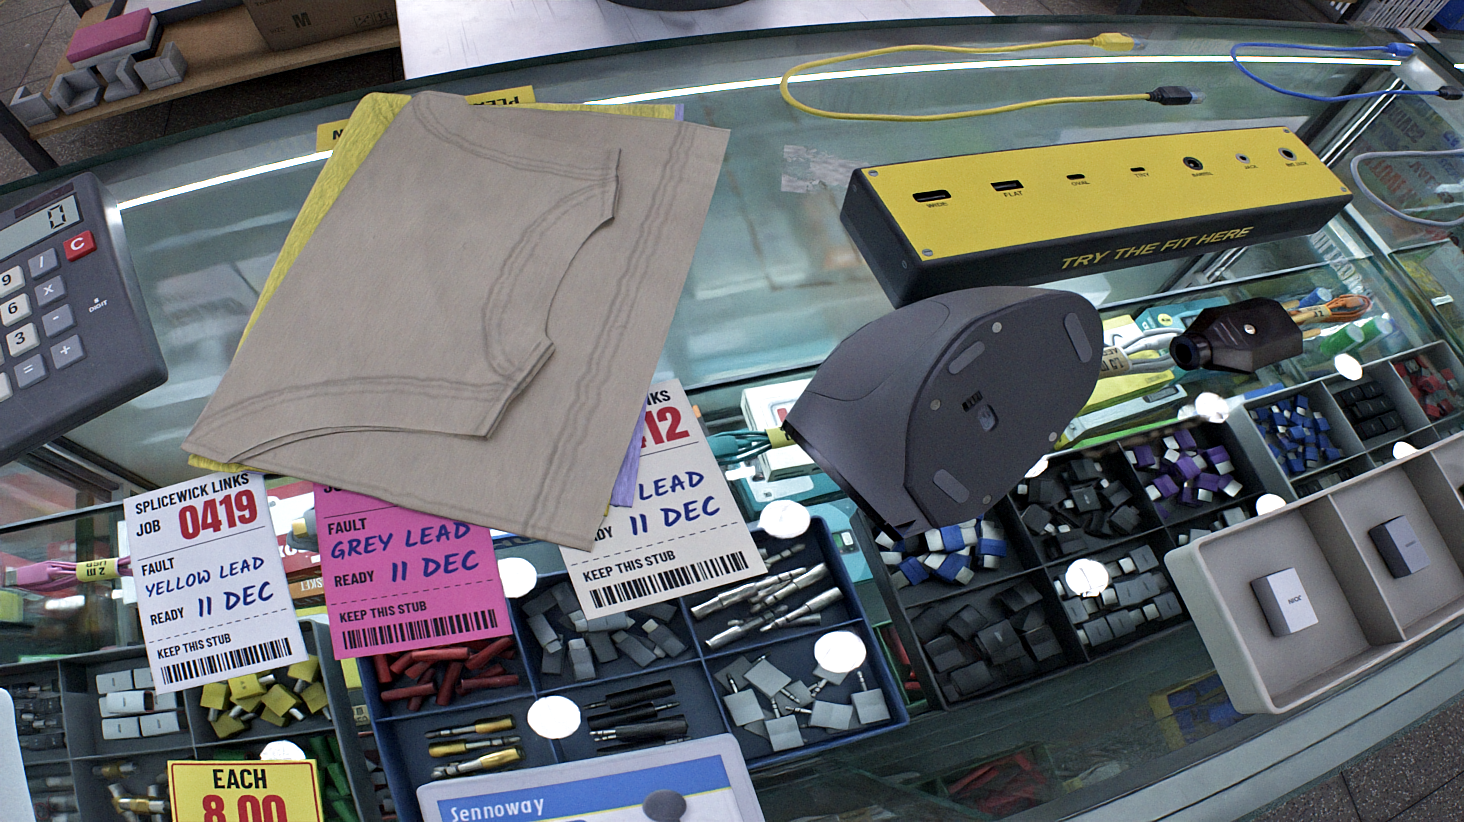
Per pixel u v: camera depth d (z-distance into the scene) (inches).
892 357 10.31
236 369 10.81
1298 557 10.51
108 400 10.64
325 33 60.27
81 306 11.05
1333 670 9.35
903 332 10.68
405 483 10.34
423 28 23.73
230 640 9.26
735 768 8.37
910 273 11.36
